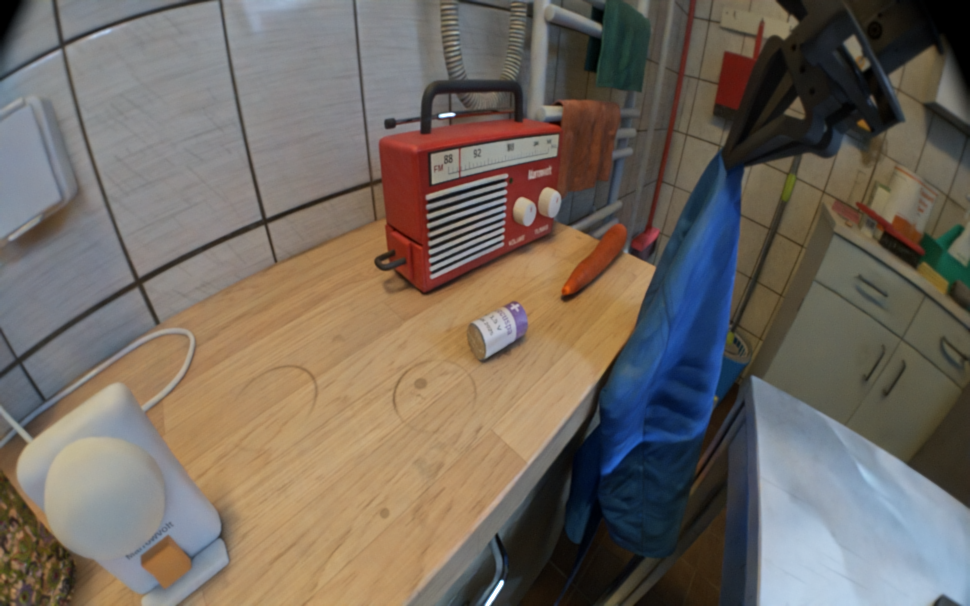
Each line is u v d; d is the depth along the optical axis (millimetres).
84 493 79
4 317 154
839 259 727
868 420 768
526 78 557
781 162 982
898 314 616
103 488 85
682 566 901
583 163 631
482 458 198
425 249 293
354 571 151
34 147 124
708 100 1100
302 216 379
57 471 73
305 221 384
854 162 766
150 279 270
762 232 1139
